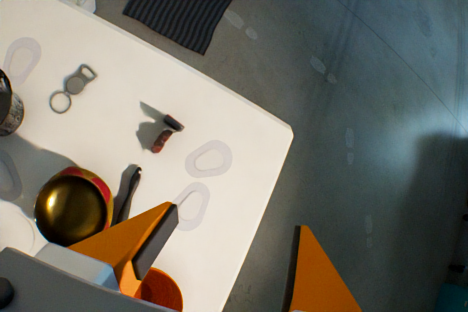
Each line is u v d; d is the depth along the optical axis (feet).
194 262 1.509
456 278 7.255
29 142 1.241
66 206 1.151
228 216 1.597
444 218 6.956
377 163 5.920
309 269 0.239
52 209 1.116
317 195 5.252
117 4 4.115
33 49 1.260
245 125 1.669
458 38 8.145
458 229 7.294
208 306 1.519
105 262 0.227
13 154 1.208
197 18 4.573
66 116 1.316
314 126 5.320
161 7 4.359
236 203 1.619
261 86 4.954
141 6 4.237
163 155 1.487
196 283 1.504
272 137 1.730
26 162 1.231
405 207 6.242
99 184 1.221
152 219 0.300
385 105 6.152
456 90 7.665
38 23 1.271
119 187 1.395
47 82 1.286
